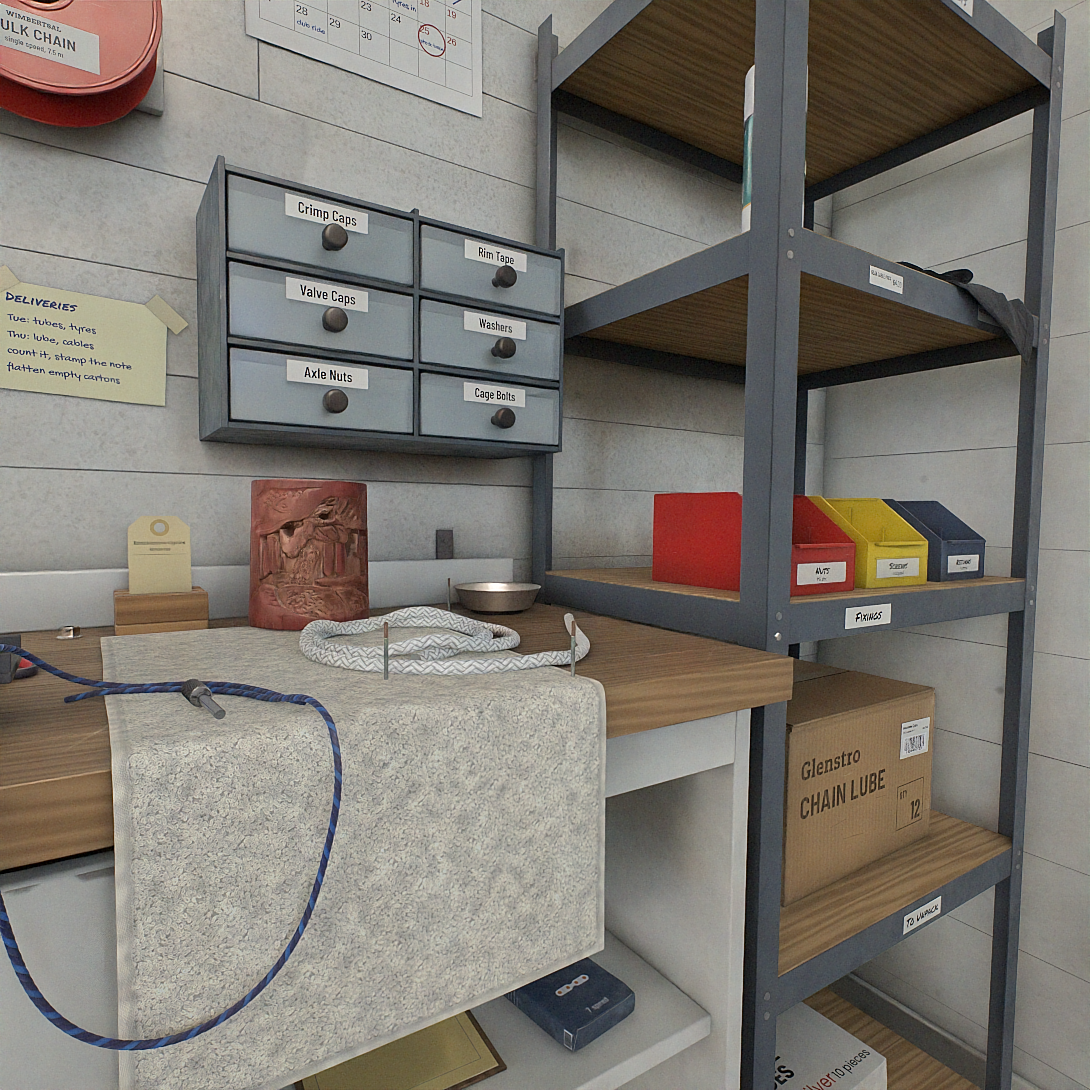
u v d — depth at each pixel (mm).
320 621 616
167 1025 338
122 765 327
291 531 681
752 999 677
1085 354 1029
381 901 396
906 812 967
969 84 960
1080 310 1034
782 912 808
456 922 423
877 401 1302
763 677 587
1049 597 1075
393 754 397
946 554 911
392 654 543
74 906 336
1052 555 1070
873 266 721
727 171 1174
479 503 972
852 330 975
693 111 1032
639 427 1128
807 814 835
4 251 671
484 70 942
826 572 751
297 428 677
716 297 836
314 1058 379
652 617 790
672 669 553
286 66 803
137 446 741
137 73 638
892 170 1269
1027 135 1086
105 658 548
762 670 585
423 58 891
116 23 628
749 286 663
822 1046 957
